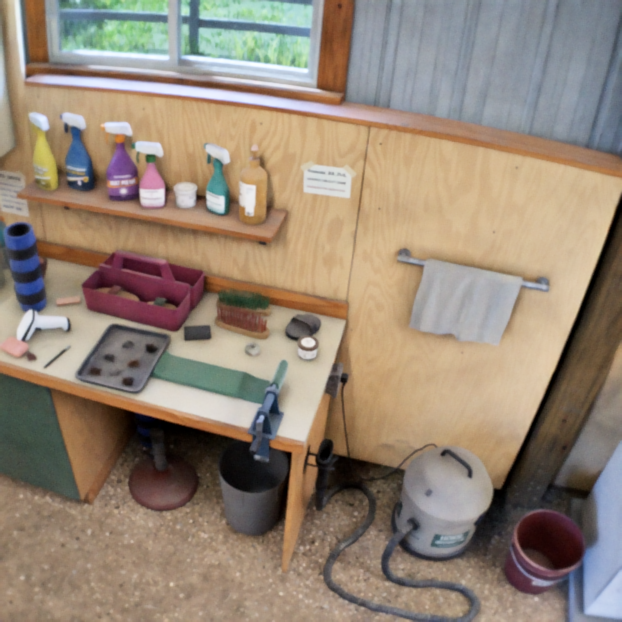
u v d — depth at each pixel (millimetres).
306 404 1959
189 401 1934
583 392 2242
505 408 2381
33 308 2196
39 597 2193
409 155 1896
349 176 1987
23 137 2197
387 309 2250
